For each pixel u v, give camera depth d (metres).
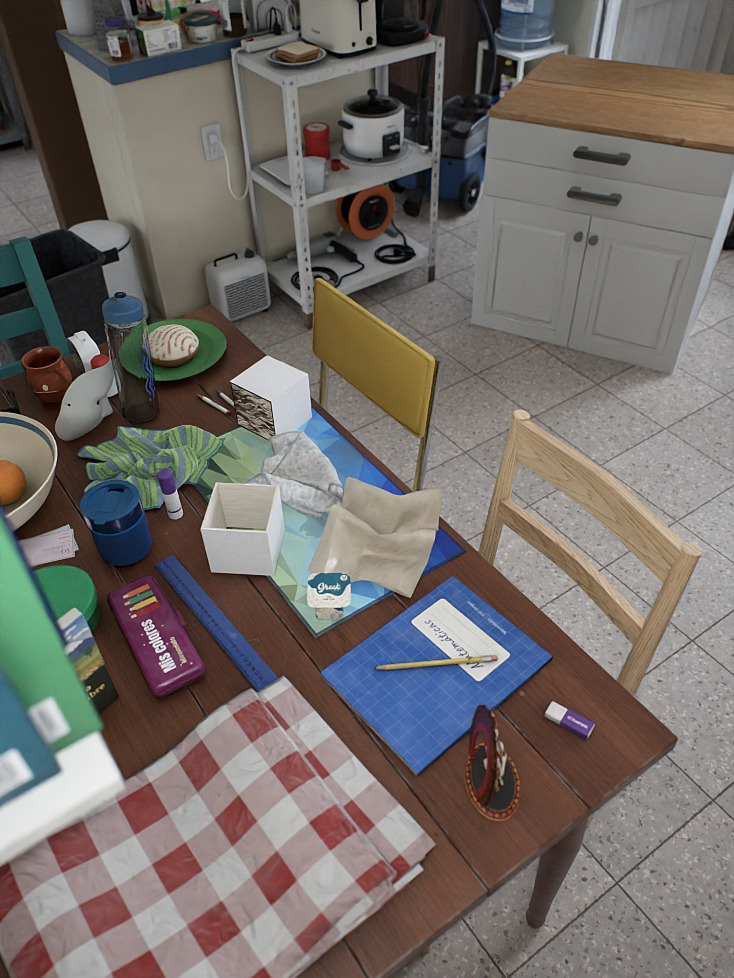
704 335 3.027
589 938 1.582
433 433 2.666
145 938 0.882
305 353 3.008
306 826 0.942
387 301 3.251
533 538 1.419
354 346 1.719
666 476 2.494
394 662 1.146
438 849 0.969
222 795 0.988
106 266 2.891
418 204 3.699
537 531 1.400
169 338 1.651
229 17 2.666
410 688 1.115
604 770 1.034
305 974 0.879
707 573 2.220
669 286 2.658
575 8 4.144
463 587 1.238
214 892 0.921
